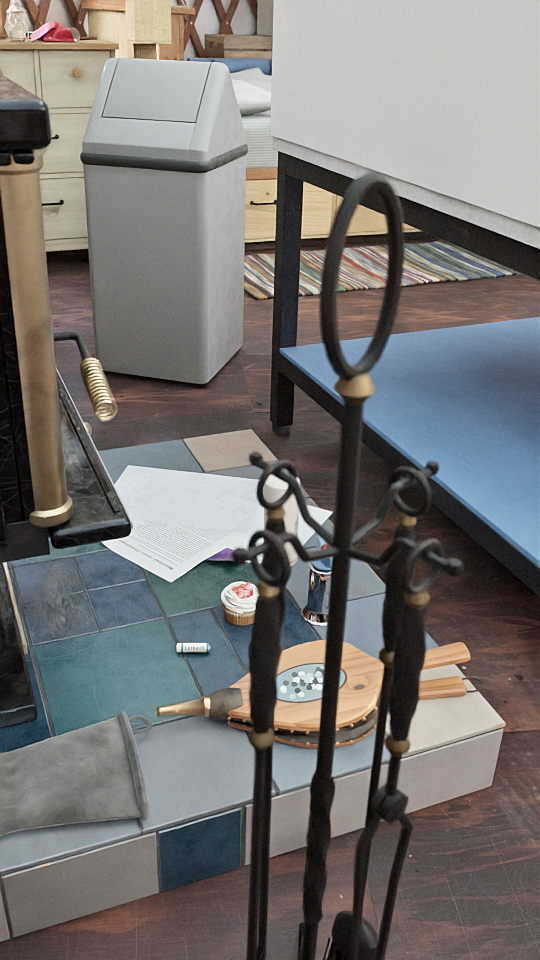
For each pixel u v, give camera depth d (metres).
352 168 1.686
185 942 1.049
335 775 1.128
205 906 1.093
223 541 1.600
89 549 1.566
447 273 3.683
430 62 1.392
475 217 1.366
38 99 0.794
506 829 1.211
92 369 0.985
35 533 1.010
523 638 1.583
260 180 3.775
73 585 1.470
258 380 2.609
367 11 1.533
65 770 1.078
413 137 1.471
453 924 1.081
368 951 0.838
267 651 0.566
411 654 0.562
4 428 0.939
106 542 1.580
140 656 1.318
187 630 1.376
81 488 1.093
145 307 2.465
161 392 2.508
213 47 5.386
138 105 2.293
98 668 1.291
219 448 1.932
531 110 1.201
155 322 2.477
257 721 0.598
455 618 1.629
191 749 1.158
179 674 1.286
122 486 1.768
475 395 1.955
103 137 2.288
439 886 1.128
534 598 1.691
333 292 0.486
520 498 1.552
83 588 1.467
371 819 0.640
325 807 0.697
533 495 1.563
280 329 2.156
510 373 2.080
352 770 1.136
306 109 1.804
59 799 1.039
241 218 2.600
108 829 1.041
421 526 1.912
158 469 1.837
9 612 1.351
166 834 1.059
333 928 0.868
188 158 2.242
